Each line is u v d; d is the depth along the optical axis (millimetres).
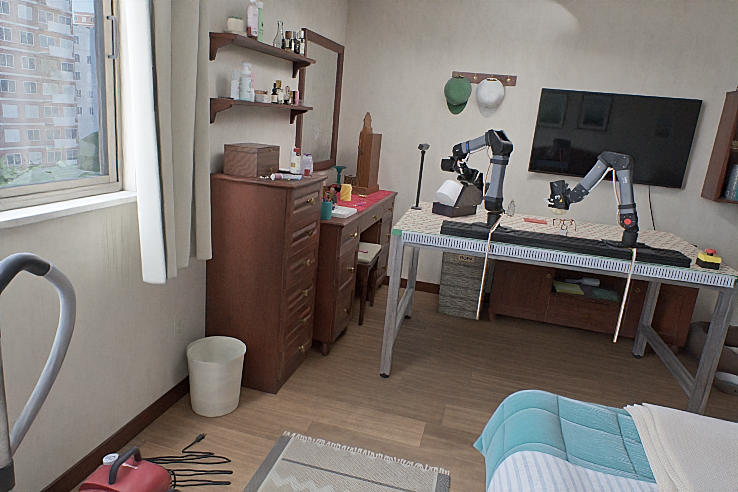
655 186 3369
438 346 3030
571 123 3368
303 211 2304
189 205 1750
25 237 1402
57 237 1505
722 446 1248
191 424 2101
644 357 3141
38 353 1502
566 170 3439
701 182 3292
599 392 2666
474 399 2488
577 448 1247
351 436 2119
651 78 3242
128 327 1873
